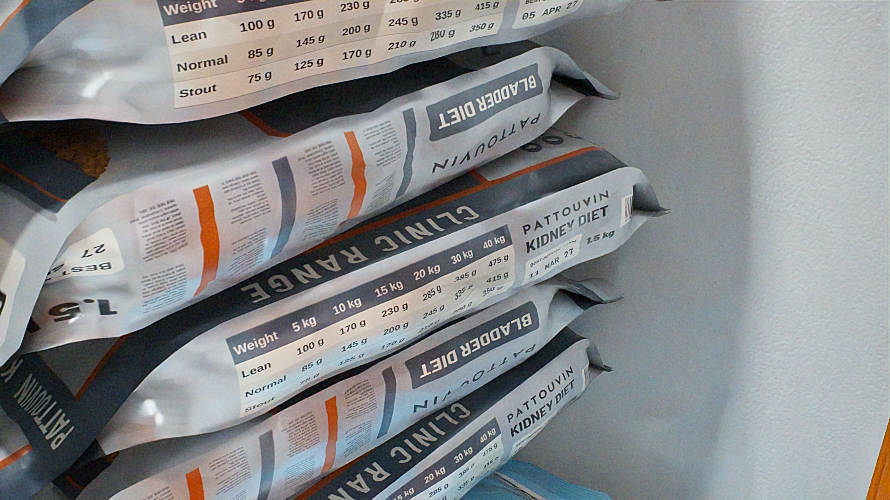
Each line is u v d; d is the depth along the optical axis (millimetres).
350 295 356
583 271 622
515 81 412
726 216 523
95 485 339
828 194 474
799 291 506
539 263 427
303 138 320
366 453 441
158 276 281
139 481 338
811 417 528
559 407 520
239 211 300
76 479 340
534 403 499
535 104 427
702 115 512
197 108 289
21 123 314
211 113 293
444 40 349
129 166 290
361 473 430
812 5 447
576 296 521
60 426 318
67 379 330
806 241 492
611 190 451
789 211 493
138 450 353
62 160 285
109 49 266
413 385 422
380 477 430
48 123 313
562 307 509
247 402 334
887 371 484
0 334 268
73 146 293
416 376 422
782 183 491
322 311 347
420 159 369
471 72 389
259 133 321
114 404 309
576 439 687
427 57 350
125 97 273
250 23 287
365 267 361
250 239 305
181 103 284
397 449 446
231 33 284
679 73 514
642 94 537
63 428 317
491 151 412
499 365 465
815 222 485
